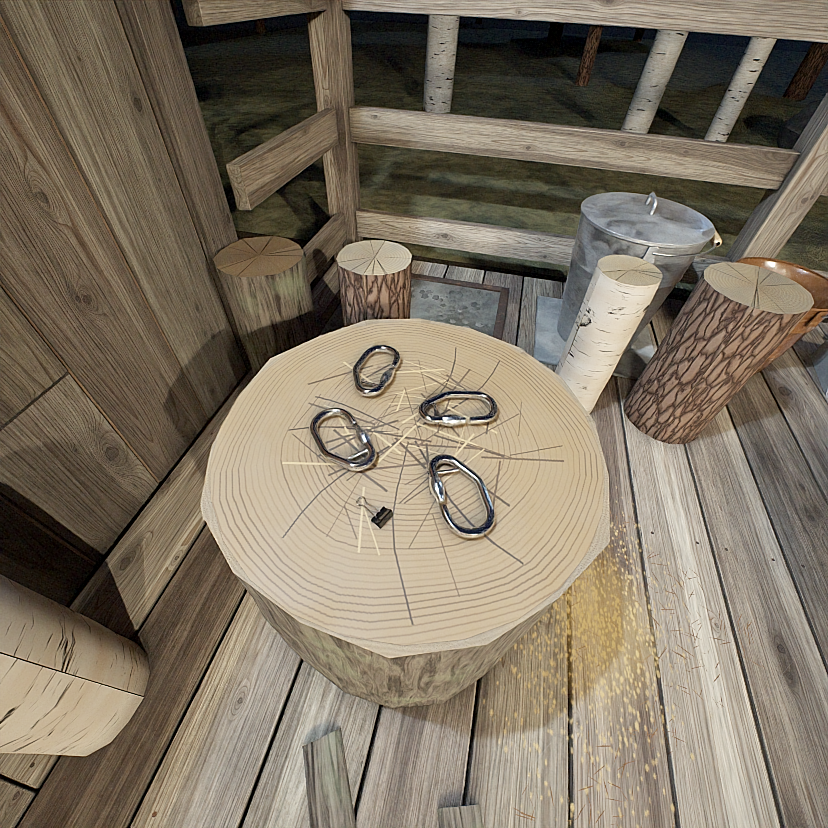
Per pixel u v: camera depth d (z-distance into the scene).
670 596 0.741
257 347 0.860
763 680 0.653
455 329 0.610
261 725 0.599
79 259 0.607
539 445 0.464
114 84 0.603
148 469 0.839
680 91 4.383
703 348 0.807
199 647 0.665
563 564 0.371
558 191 2.162
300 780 0.559
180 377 0.871
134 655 0.616
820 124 0.969
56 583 0.675
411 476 0.431
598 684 0.646
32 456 0.597
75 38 0.537
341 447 0.455
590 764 0.578
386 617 0.337
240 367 1.086
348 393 0.512
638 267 0.801
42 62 0.506
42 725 0.458
